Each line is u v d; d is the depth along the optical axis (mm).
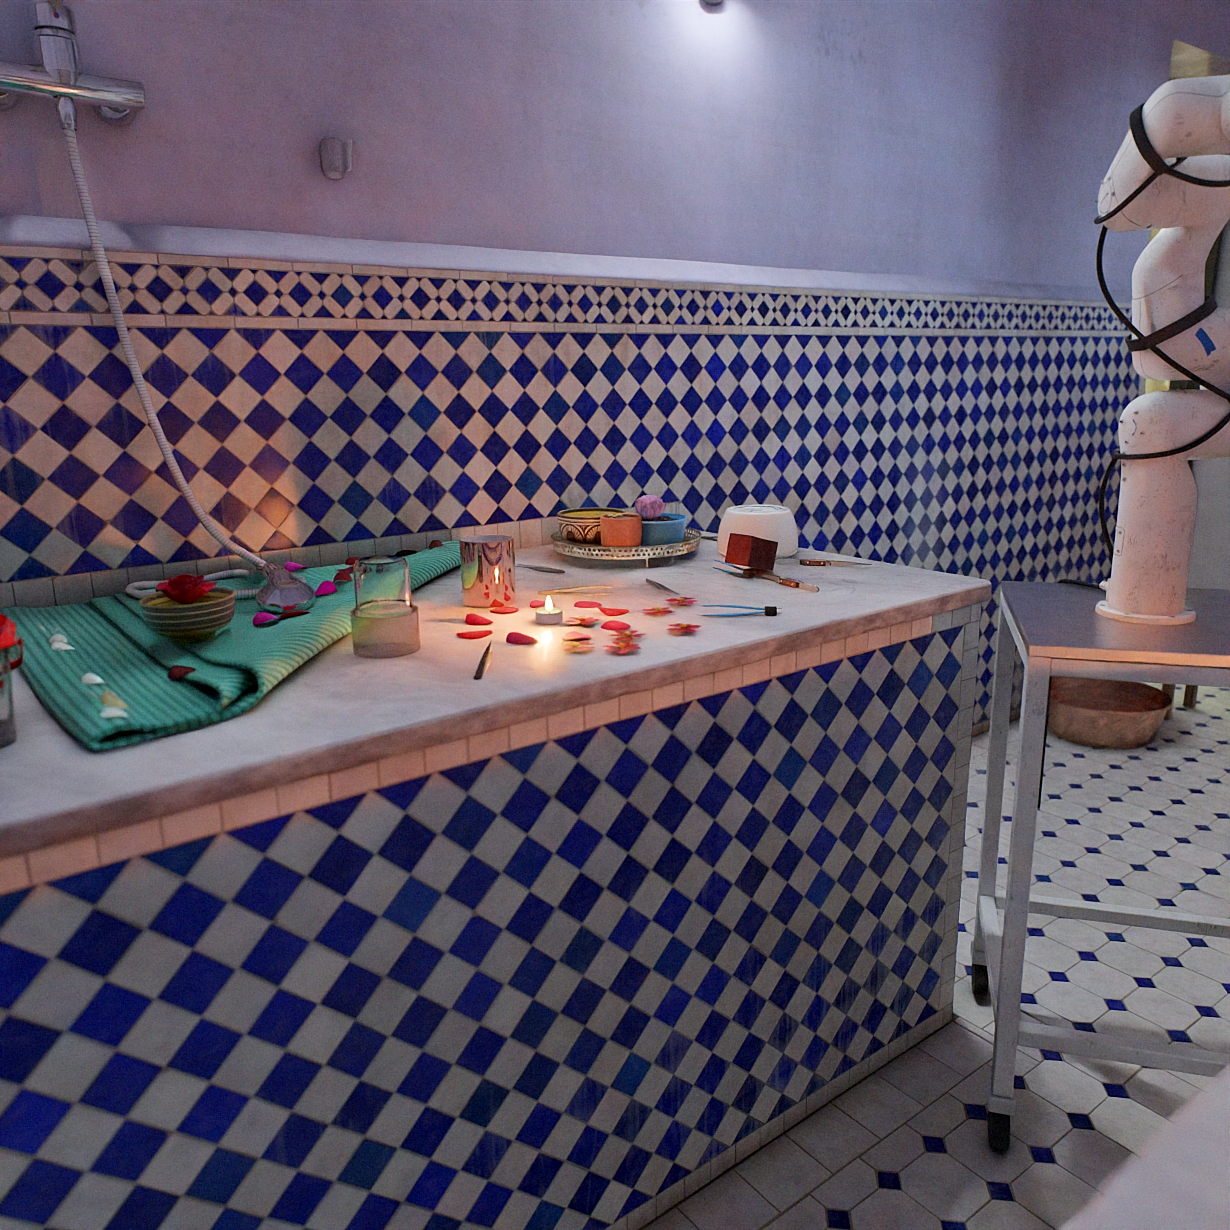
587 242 1978
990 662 3070
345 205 1677
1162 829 2458
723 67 2104
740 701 1277
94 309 1438
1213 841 2394
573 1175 1247
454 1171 1129
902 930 1609
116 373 1468
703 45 2062
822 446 2431
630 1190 1317
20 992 815
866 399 2505
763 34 2153
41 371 1410
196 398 1540
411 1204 1101
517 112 1837
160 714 986
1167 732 3095
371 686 1104
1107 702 3229
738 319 2199
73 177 1437
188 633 1174
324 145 1628
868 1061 1616
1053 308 2960
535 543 1967
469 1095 1122
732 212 2190
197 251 1508
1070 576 3269
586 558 1832
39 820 796
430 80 1727
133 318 1469
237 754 913
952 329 2676
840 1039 1555
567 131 1906
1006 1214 1360
